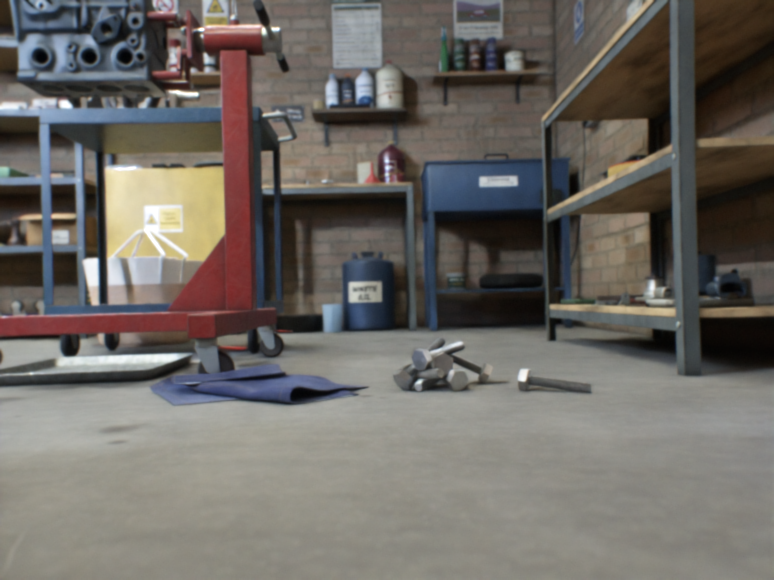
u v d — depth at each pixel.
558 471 0.684
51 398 1.324
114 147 2.577
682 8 1.453
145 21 1.702
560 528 0.520
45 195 2.237
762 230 1.947
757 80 1.967
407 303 4.070
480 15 4.100
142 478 0.697
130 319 1.746
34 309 4.069
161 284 2.805
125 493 0.645
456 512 0.561
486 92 4.101
